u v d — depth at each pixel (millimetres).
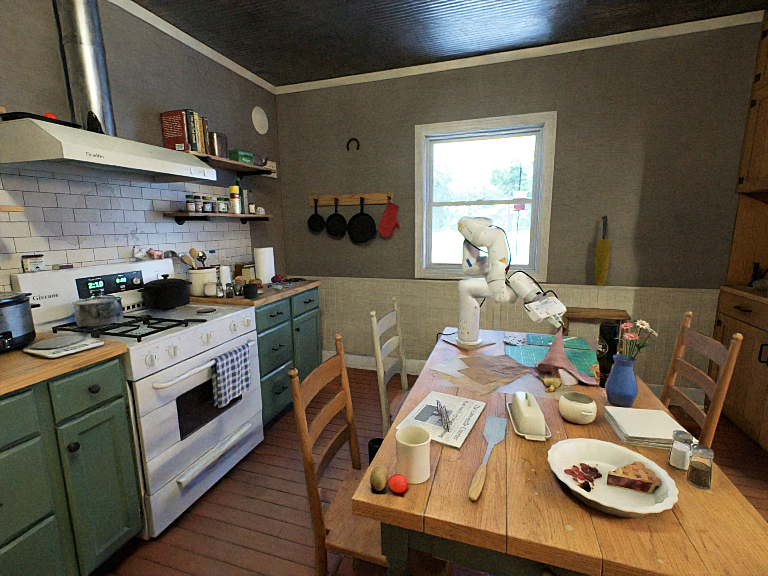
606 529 719
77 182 1827
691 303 2615
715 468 892
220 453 1881
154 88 2202
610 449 907
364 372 3409
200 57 2517
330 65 2887
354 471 1366
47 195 1711
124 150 1608
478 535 728
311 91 3215
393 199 3129
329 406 1242
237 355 1911
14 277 1574
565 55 2599
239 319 2025
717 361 1372
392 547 869
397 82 2979
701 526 726
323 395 2965
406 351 3350
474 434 1041
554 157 2723
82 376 1292
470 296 1757
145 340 1524
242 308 2081
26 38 1625
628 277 2706
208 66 2585
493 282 1525
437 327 3221
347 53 2681
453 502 791
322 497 1862
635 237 2651
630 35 2459
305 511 1775
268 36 2439
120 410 1426
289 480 1990
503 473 880
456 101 2866
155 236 2239
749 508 770
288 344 2533
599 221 2703
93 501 1357
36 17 1656
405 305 3278
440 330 3216
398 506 782
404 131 3026
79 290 1784
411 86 2951
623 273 2712
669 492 754
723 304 2503
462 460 929
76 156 1406
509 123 2766
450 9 2165
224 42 2511
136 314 1980
